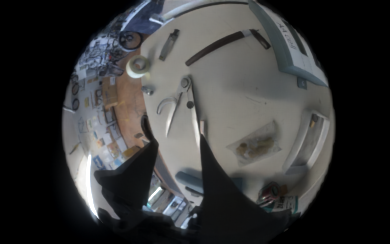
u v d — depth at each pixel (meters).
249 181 0.149
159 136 0.218
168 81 0.140
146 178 0.065
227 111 0.118
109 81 1.927
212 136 0.146
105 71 1.153
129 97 1.920
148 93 0.153
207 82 0.114
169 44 0.098
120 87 2.112
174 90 0.142
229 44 0.075
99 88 2.208
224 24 0.057
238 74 0.091
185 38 0.091
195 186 0.182
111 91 2.179
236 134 0.125
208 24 0.065
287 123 0.079
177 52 0.109
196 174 0.217
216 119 0.131
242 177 0.153
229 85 0.103
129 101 1.994
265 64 0.067
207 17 0.055
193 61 0.101
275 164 0.107
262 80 0.079
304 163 0.062
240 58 0.079
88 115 1.764
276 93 0.075
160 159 2.313
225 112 0.120
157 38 0.105
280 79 0.064
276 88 0.073
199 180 0.194
